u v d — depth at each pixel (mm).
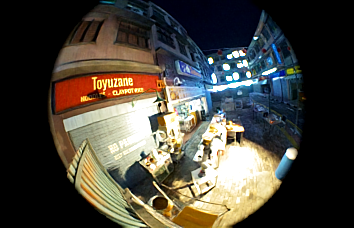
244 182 865
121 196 402
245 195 501
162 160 1835
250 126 3153
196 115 6240
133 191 1233
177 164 2476
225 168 1653
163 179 1661
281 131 1261
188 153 3007
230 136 2546
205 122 6100
